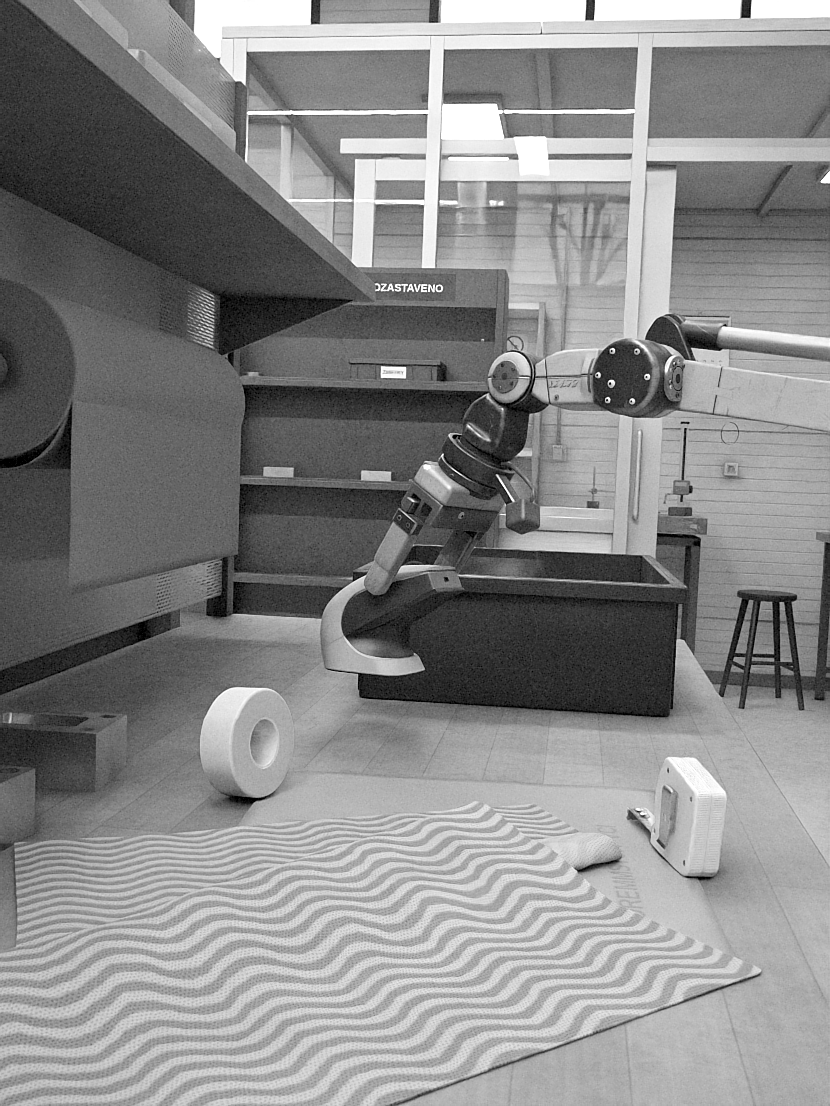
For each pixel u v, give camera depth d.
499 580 1.052
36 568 1.049
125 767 0.808
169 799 0.740
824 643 5.894
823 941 0.552
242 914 0.518
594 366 0.795
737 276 6.124
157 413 0.933
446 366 3.871
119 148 0.812
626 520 3.828
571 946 0.530
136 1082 0.401
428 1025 0.451
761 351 0.787
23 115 0.741
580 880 0.601
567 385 0.819
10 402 0.780
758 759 0.907
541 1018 0.460
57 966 0.457
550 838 0.660
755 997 0.489
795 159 3.680
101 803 0.726
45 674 1.331
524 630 1.060
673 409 0.792
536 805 0.752
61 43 0.609
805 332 6.095
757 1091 0.414
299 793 0.763
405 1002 0.469
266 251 1.188
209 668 1.209
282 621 1.587
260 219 1.032
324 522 3.965
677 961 0.517
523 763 0.866
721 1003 0.482
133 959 0.469
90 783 0.749
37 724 0.797
